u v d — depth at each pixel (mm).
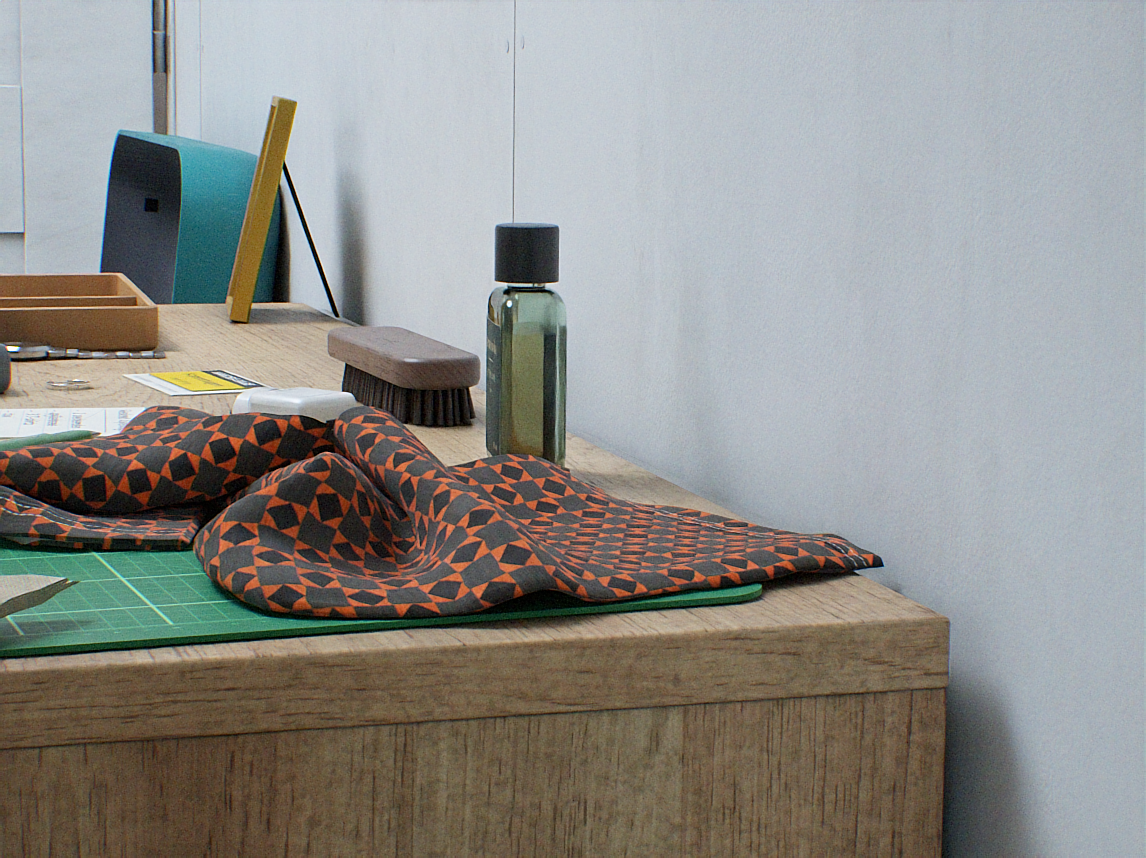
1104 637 825
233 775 832
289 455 1033
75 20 2768
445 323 1656
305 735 837
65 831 818
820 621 887
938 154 934
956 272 923
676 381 1222
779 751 888
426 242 1699
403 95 1751
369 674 837
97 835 821
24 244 2791
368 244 1872
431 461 982
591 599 892
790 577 962
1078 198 833
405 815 851
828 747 893
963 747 929
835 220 1029
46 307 1656
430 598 876
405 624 868
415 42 1712
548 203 1421
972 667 920
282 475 992
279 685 829
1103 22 814
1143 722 803
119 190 2625
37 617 865
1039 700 870
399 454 973
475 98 1566
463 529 908
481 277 1565
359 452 996
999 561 896
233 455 1026
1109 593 821
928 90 941
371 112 1849
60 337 1658
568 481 1072
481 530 901
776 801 890
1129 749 812
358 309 1913
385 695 840
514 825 863
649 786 875
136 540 982
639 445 1279
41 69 2764
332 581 883
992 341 897
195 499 1032
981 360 905
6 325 1648
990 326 898
